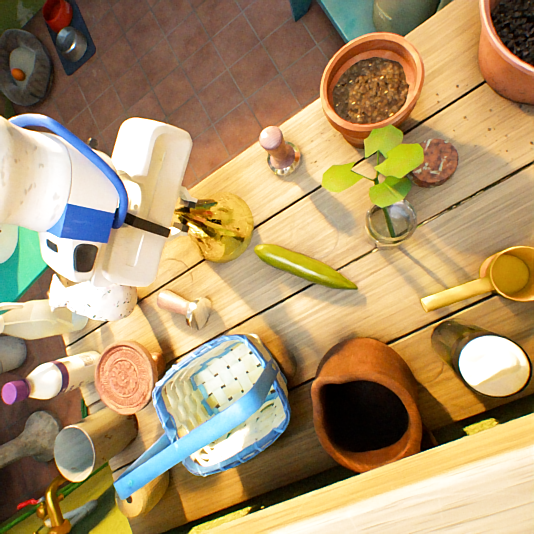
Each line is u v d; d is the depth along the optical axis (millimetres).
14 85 1918
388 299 479
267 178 549
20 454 1614
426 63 479
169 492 578
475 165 452
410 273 471
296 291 525
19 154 230
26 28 2012
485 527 107
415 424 307
